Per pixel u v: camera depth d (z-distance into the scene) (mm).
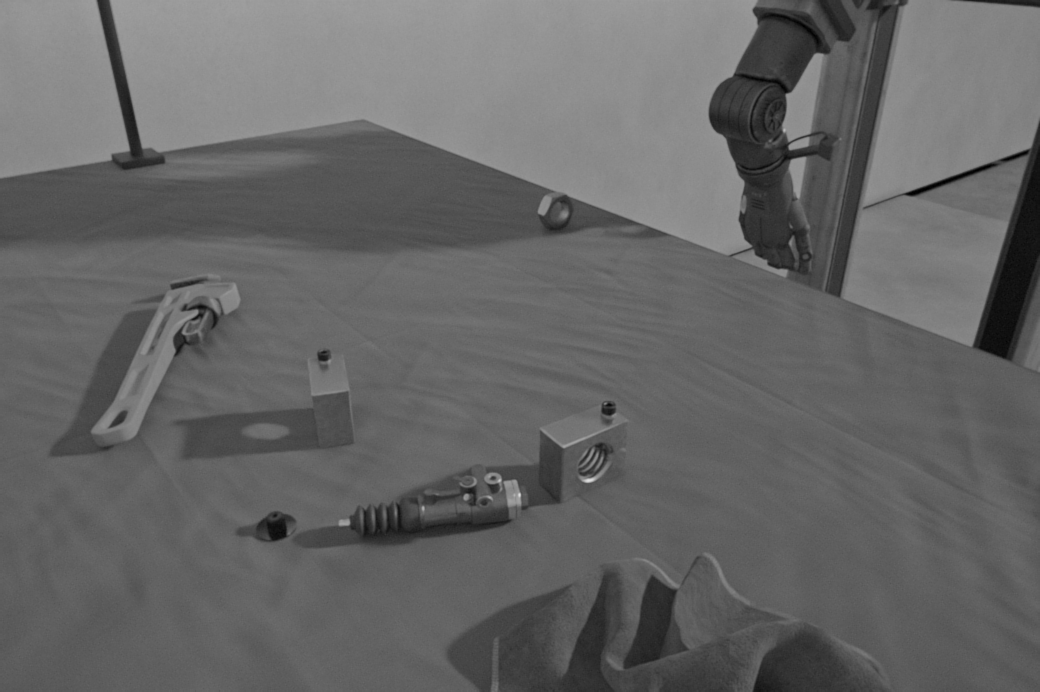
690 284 832
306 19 1613
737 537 502
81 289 823
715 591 445
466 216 1012
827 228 1455
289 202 1059
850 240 1505
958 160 3565
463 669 416
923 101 3193
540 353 706
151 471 560
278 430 604
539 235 954
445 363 691
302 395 646
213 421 614
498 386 658
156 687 407
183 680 410
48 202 1060
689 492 540
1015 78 3606
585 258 893
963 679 410
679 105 2357
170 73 1499
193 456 576
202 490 542
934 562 483
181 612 449
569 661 405
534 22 1945
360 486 546
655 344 720
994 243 2887
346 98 1726
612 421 533
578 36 2041
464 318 765
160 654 424
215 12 1507
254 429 605
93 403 636
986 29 3285
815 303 793
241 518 518
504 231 966
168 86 1505
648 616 429
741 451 580
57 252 909
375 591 463
